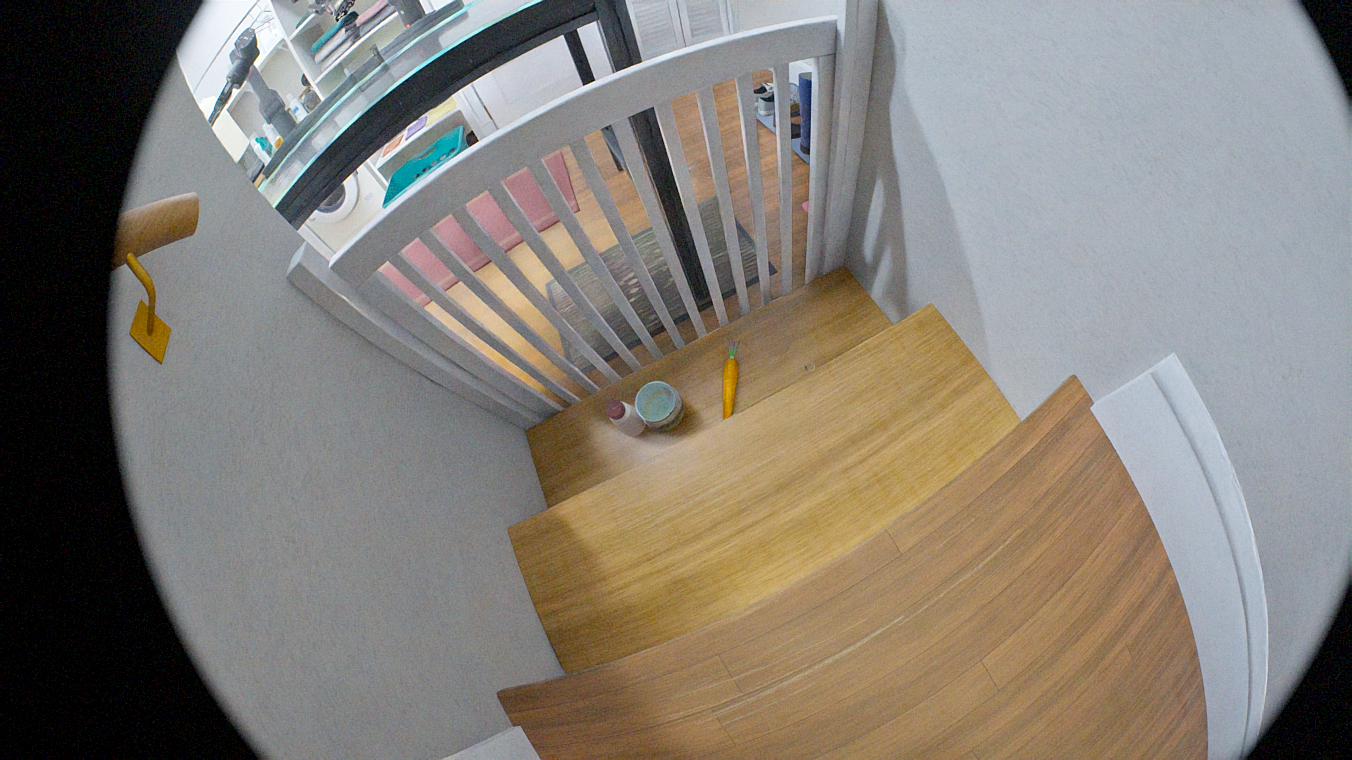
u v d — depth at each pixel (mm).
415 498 394
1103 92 227
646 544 554
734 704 304
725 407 806
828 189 738
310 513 204
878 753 257
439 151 1546
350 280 356
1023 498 373
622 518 574
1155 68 158
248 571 86
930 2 342
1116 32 173
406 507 367
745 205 1344
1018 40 279
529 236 507
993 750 229
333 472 265
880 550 371
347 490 277
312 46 646
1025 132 347
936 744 251
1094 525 339
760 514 565
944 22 347
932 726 265
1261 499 143
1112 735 176
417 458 439
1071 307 402
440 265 1397
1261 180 103
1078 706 226
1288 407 114
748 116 532
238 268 168
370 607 219
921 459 578
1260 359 151
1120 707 199
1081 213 330
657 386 789
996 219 464
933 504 386
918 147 531
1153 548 300
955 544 363
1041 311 457
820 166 687
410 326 481
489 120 1580
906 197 625
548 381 800
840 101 549
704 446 620
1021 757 211
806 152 1433
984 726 250
